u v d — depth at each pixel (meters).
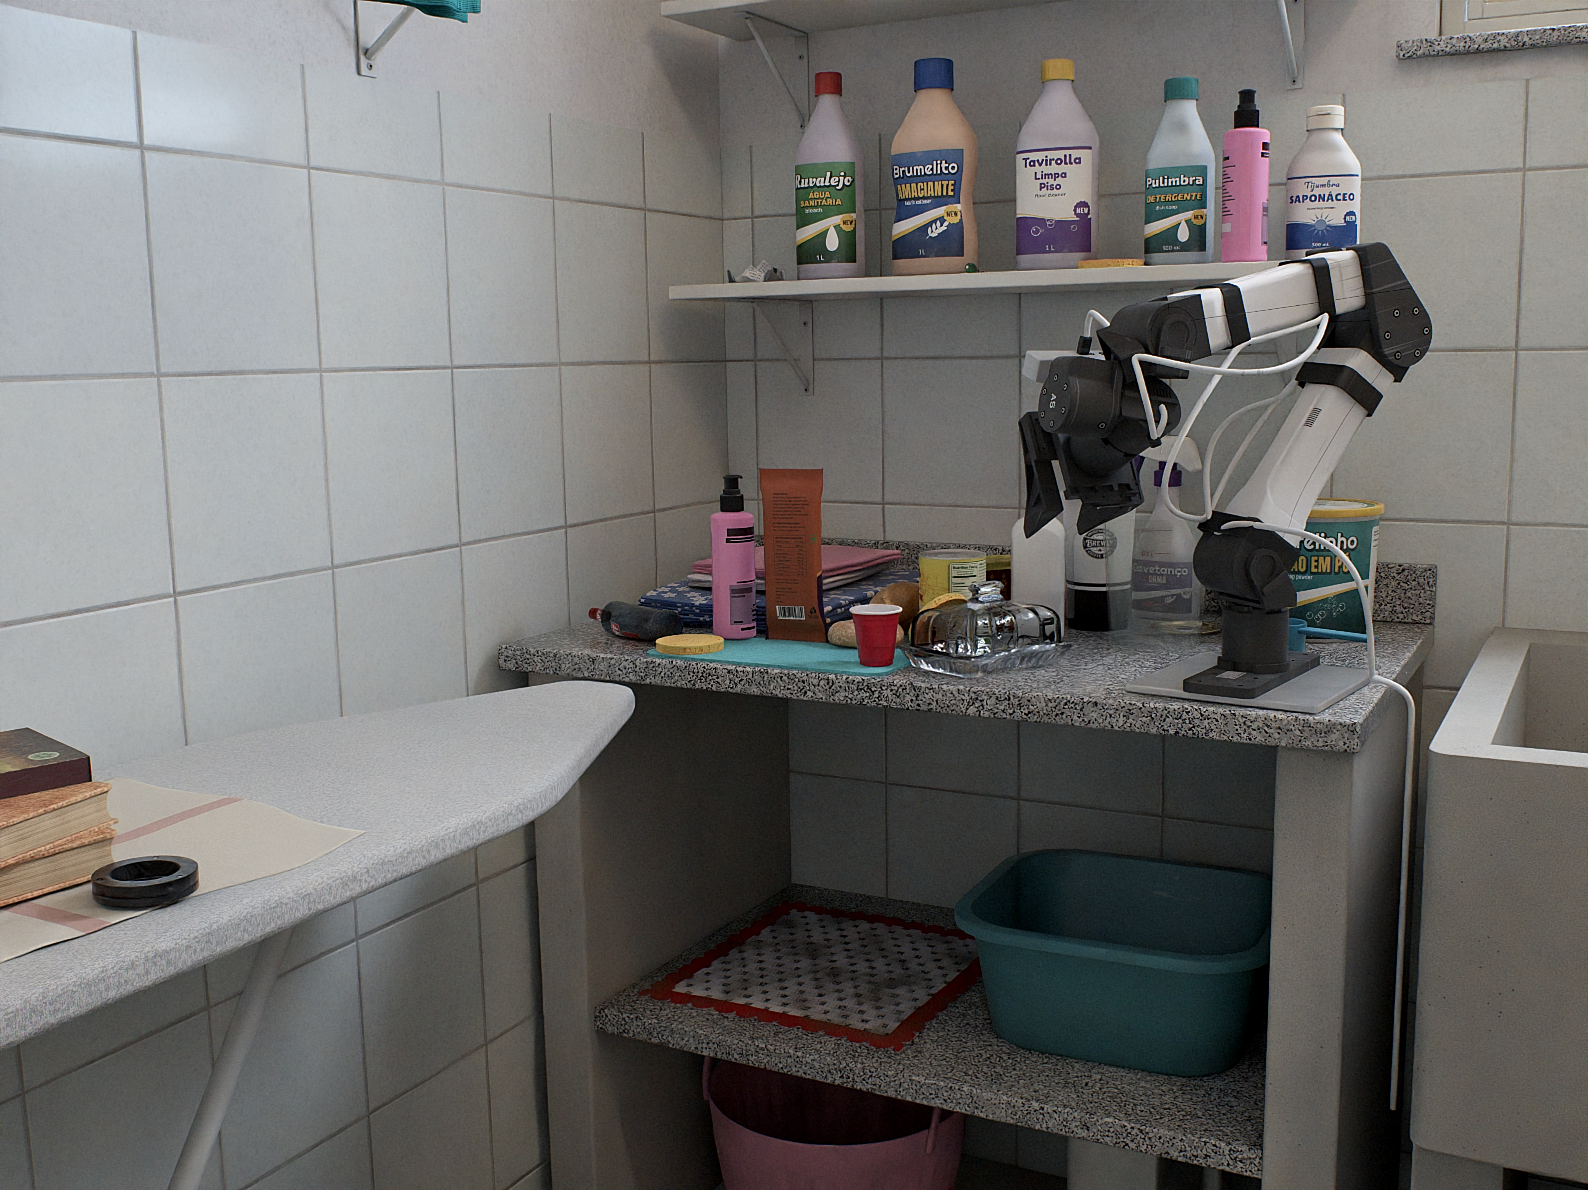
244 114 1.478
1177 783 2.048
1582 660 1.712
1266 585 1.474
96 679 1.371
